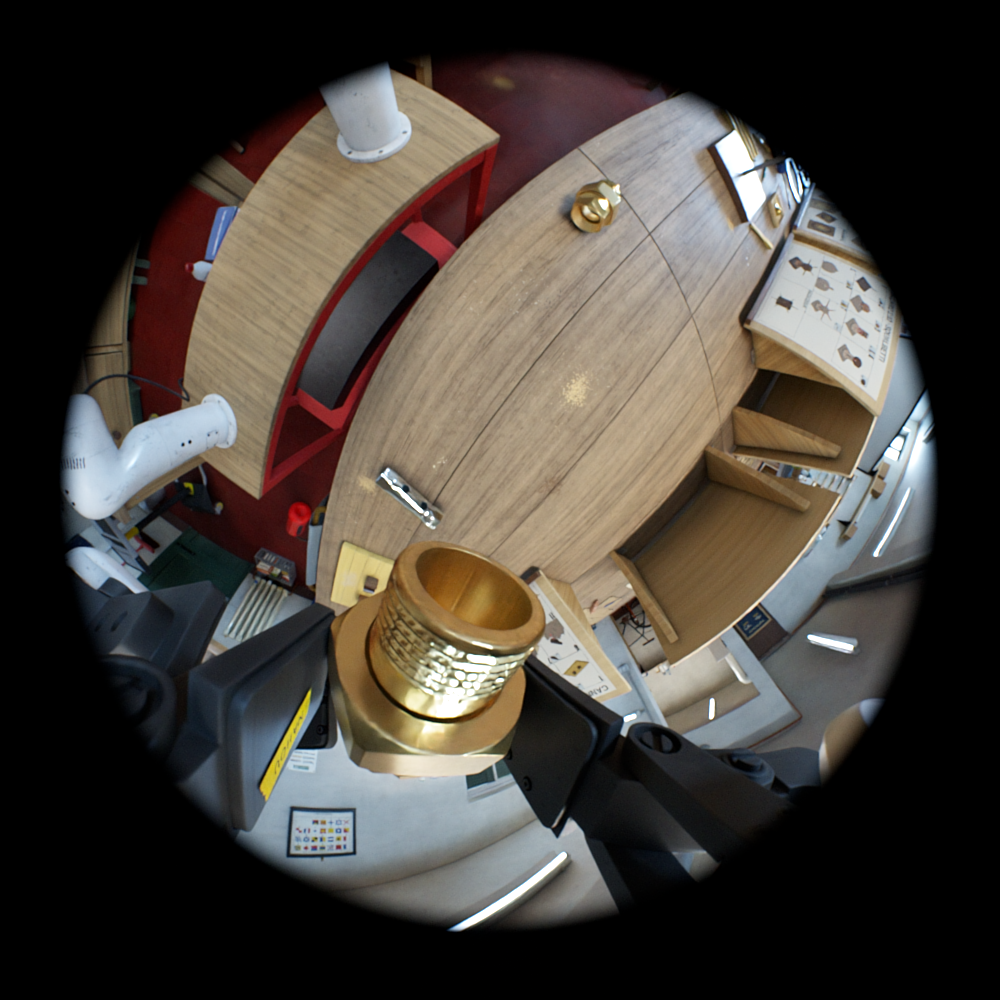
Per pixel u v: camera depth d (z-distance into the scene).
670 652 0.258
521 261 0.144
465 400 0.221
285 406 0.278
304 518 0.890
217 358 0.150
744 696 0.876
